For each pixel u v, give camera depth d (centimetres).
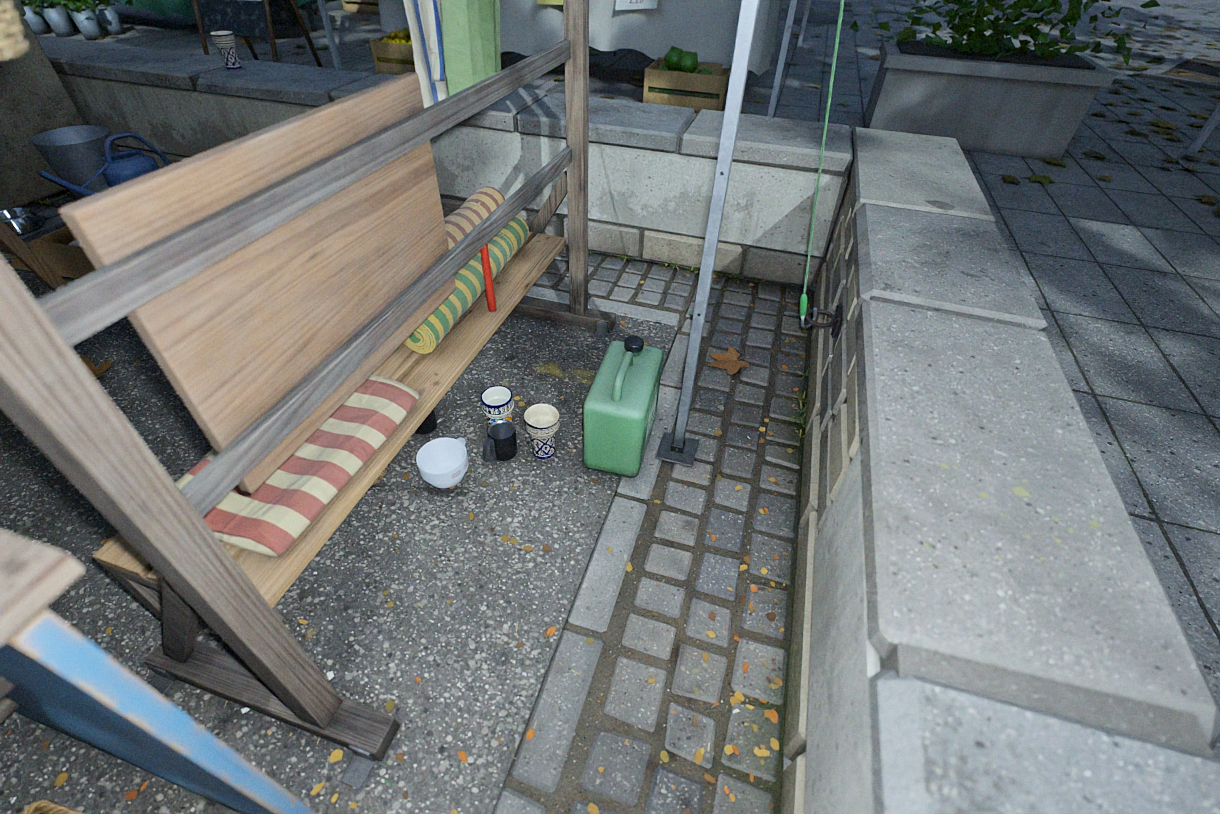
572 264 178.0
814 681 89.2
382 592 118.4
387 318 91.3
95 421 49.2
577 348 183.6
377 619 114.0
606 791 93.2
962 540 72.5
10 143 242.7
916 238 137.6
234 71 243.5
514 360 178.1
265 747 96.6
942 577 68.4
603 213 221.3
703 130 197.1
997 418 90.0
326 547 126.1
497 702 102.9
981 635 63.1
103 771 93.4
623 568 124.2
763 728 100.9
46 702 58.8
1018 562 70.2
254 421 72.2
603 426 131.8
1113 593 67.4
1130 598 66.9
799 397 169.1
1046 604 66.1
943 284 121.2
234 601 69.1
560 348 183.4
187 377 62.0
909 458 83.0
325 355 82.0
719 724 101.8
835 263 176.5
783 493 141.8
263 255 68.0
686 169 200.8
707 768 96.6
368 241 85.5
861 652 70.6
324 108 72.8
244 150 62.5
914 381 96.4
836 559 92.9
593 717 102.1
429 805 91.0
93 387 48.4
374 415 106.7
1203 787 52.4
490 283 135.5
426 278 99.9
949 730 55.5
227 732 98.1
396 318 93.7
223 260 63.0
